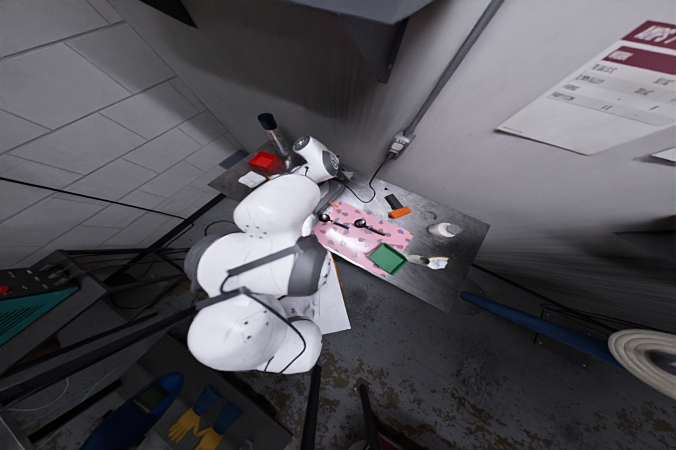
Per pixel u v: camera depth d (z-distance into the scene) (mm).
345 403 1017
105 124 722
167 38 580
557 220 489
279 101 602
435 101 351
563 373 1081
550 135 309
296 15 329
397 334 1164
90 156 751
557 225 507
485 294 1273
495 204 553
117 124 749
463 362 1102
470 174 487
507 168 413
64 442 945
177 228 1417
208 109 987
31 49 508
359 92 416
